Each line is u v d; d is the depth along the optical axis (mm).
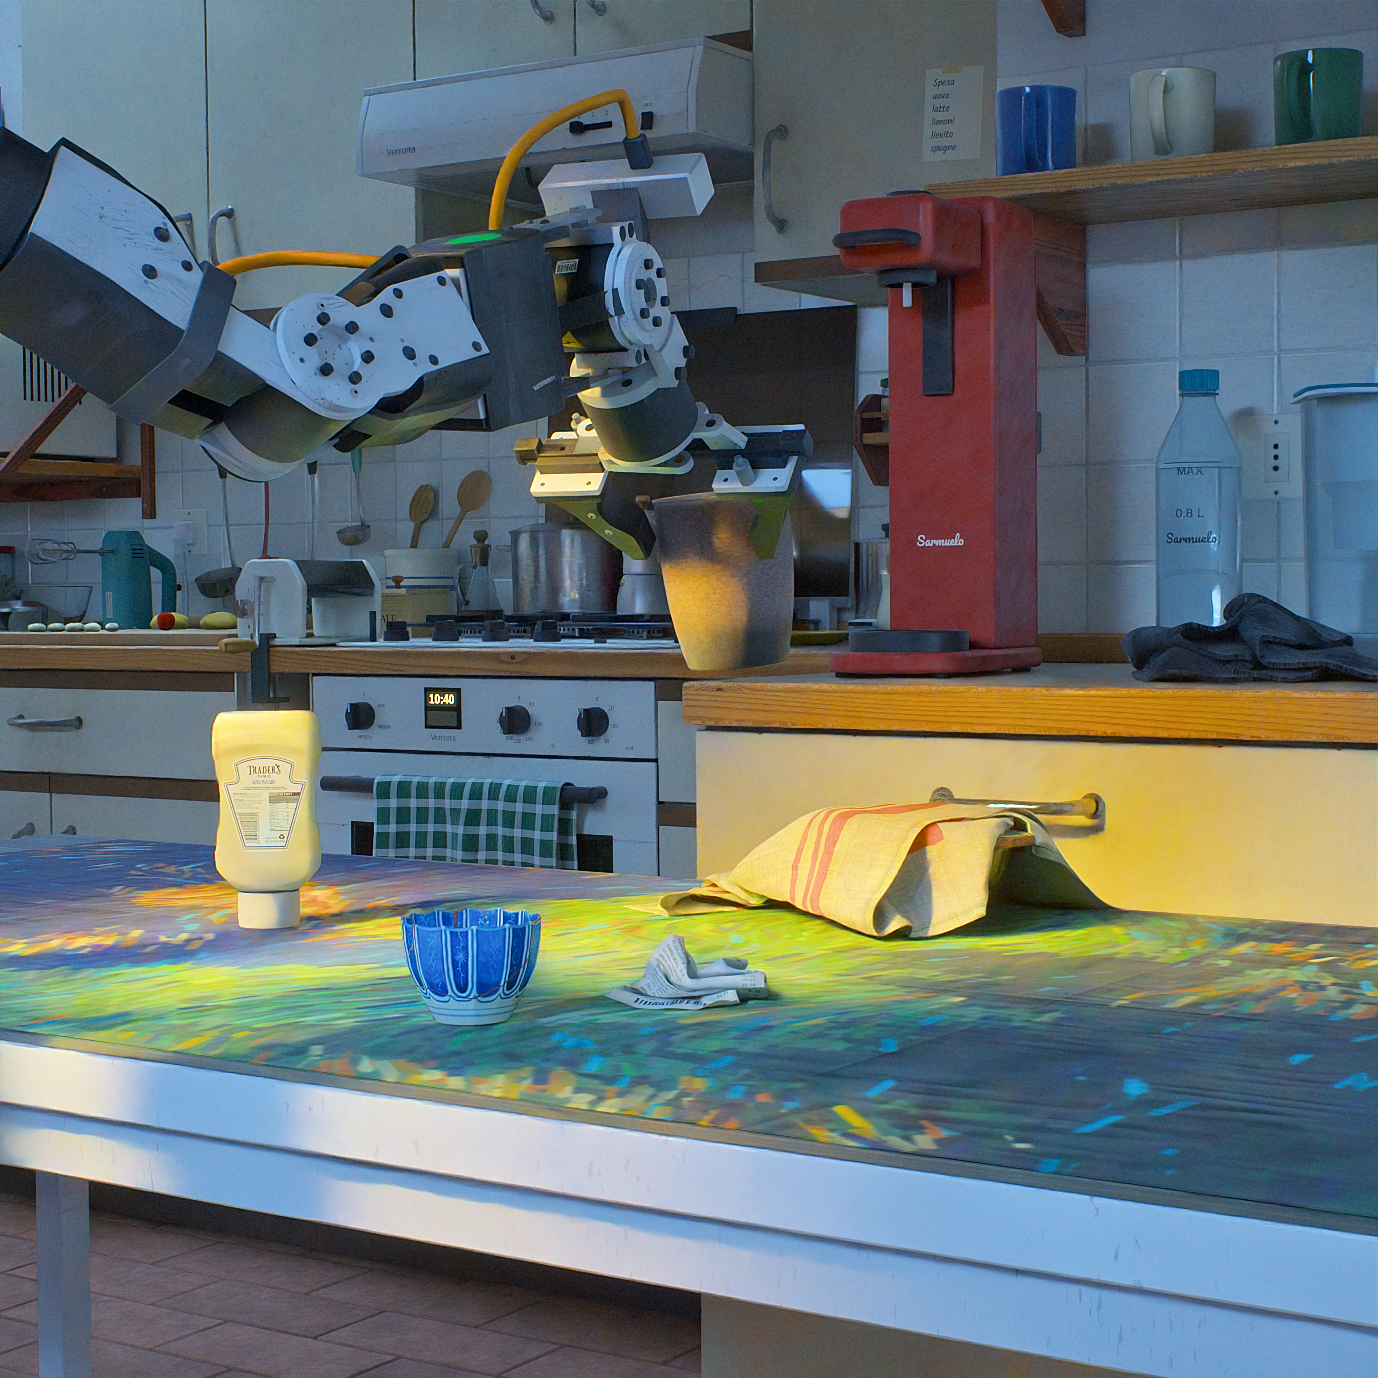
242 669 3653
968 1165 980
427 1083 1149
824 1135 1033
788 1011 1338
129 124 4114
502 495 4124
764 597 1434
